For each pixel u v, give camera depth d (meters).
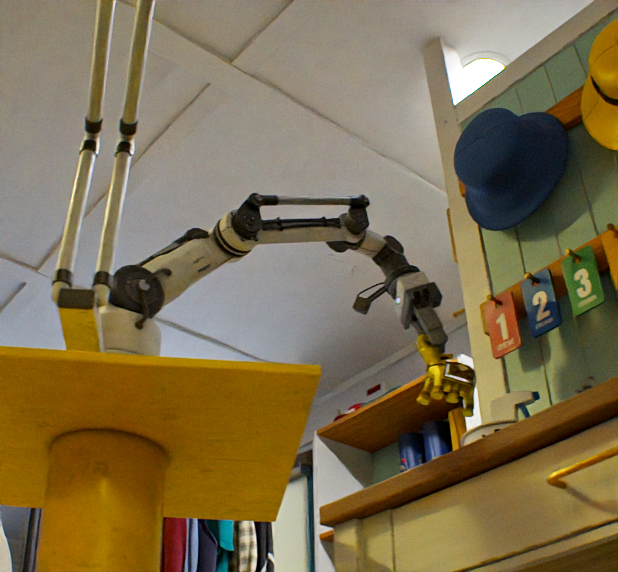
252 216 1.249
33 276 2.935
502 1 1.995
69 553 0.813
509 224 1.568
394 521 1.002
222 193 2.608
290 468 0.991
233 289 3.051
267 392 0.825
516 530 0.852
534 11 2.018
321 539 2.917
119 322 1.001
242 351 3.424
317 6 1.999
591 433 0.823
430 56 2.091
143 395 0.829
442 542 0.927
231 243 1.233
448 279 3.014
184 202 2.640
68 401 0.840
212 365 0.787
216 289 3.049
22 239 2.780
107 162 2.476
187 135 2.372
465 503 0.924
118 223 0.918
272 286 3.038
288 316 3.207
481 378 1.547
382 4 2.010
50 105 2.271
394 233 2.788
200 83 2.224
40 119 2.315
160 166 2.498
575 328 1.417
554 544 0.808
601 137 1.451
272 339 3.348
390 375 3.451
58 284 0.855
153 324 1.030
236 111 2.316
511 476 0.886
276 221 1.297
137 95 0.946
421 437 3.040
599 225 1.455
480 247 1.683
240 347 3.397
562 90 1.659
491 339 1.510
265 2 2.002
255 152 2.456
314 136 2.381
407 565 0.956
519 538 0.844
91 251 2.845
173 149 2.419
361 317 3.220
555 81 1.686
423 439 2.951
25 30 2.043
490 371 1.535
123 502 0.856
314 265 2.934
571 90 1.637
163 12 2.019
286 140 2.416
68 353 0.773
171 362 0.783
